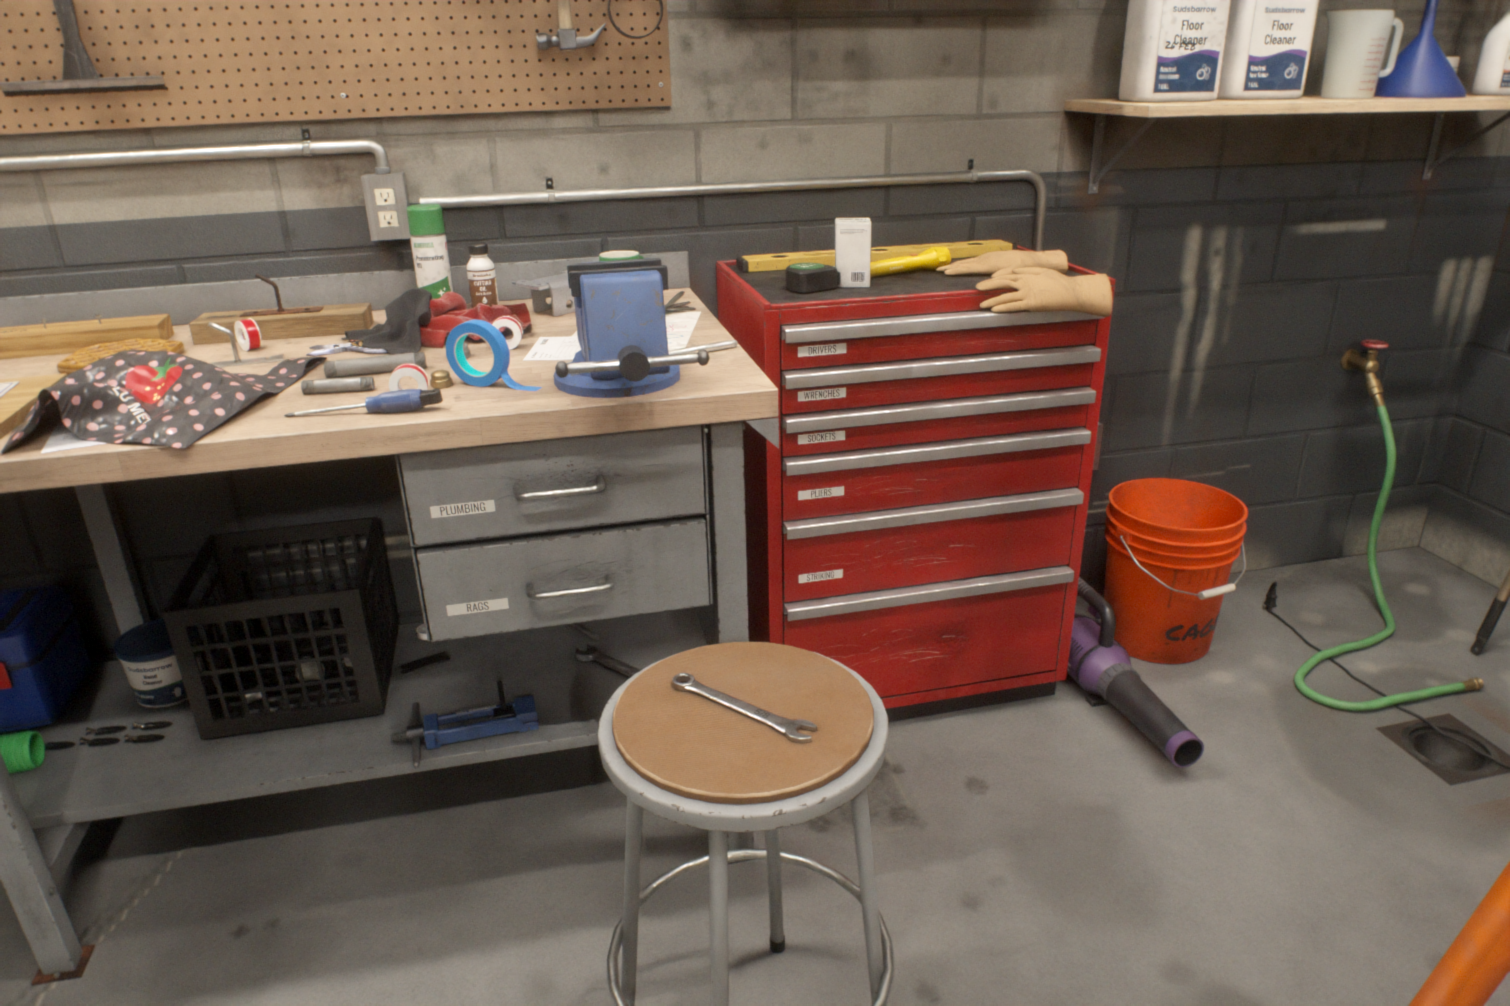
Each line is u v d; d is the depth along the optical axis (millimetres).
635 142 2002
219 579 2047
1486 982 745
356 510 2168
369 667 1874
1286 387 2598
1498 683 2289
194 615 1757
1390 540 2898
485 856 1862
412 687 2013
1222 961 1605
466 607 1516
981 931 1676
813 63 2019
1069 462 2016
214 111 1795
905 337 1829
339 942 1680
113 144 1797
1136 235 2331
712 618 2478
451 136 1921
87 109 1748
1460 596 2660
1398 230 2488
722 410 1454
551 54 1885
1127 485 2483
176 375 1442
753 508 2033
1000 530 2043
